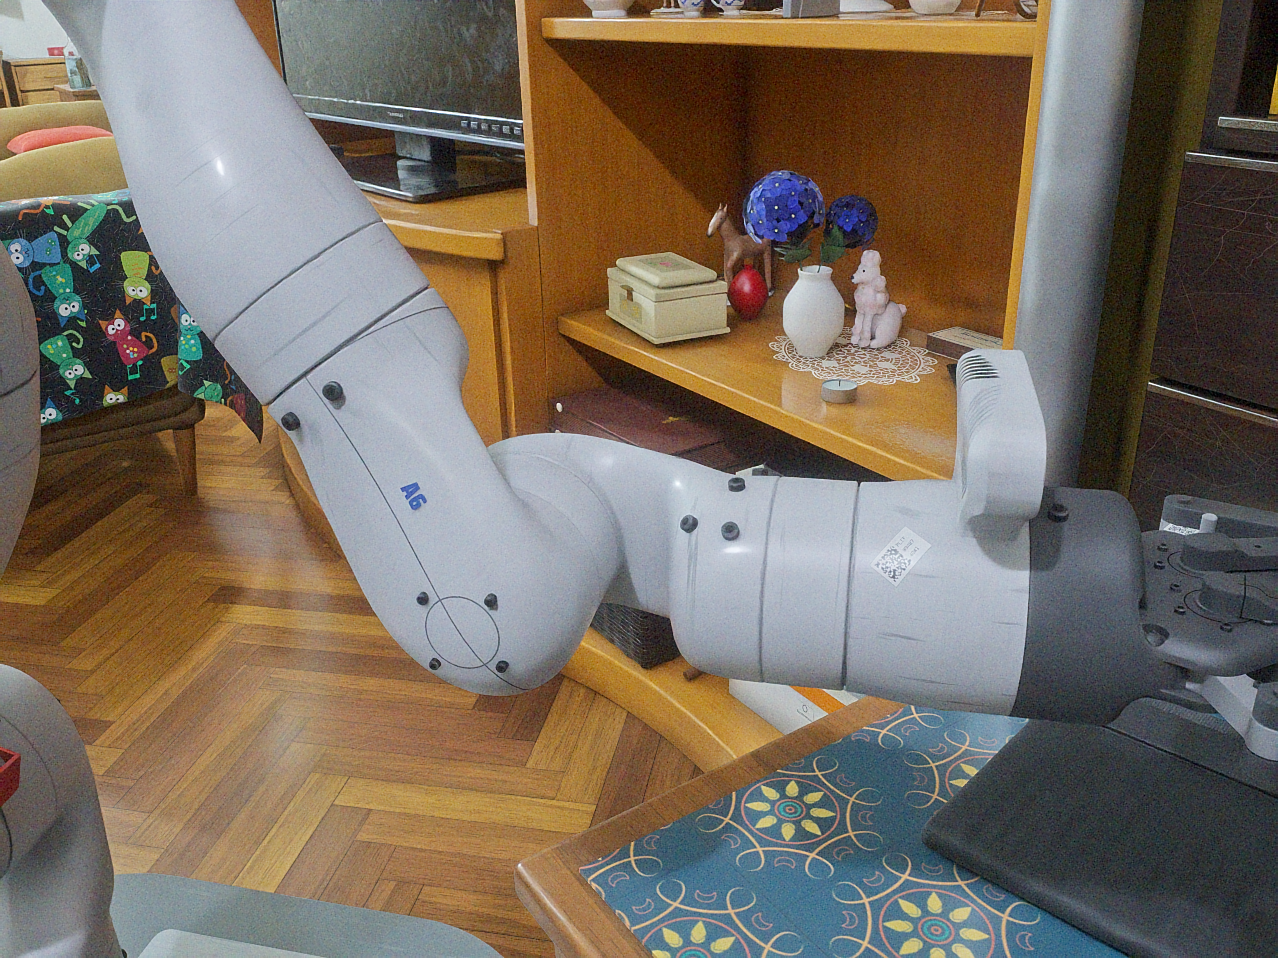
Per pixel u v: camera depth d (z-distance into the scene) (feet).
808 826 1.708
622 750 4.817
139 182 1.131
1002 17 2.980
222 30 1.152
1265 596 1.053
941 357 4.265
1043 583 1.055
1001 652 1.067
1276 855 1.547
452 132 5.551
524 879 1.645
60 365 6.448
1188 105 2.844
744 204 4.204
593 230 4.928
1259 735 0.945
